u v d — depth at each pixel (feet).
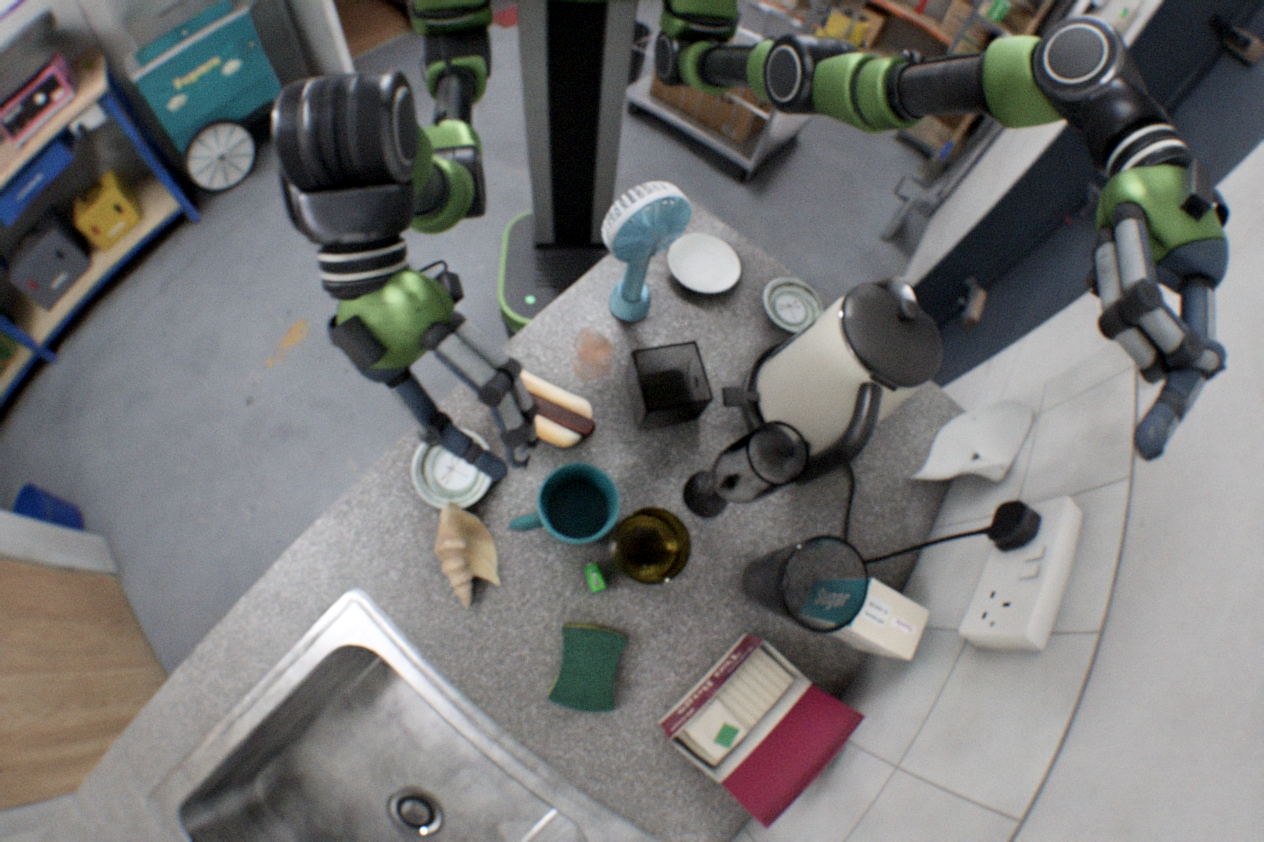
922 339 1.284
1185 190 0.413
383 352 0.847
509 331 4.796
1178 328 0.405
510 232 4.887
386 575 1.442
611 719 1.306
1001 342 3.519
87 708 1.554
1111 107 0.539
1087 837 0.294
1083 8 3.640
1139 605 0.594
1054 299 2.954
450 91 2.031
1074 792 0.404
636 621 1.481
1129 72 0.516
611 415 1.833
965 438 1.794
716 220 2.393
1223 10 1.100
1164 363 0.453
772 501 1.735
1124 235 0.494
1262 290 0.560
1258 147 0.620
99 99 3.086
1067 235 3.224
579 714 1.304
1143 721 0.386
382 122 0.684
